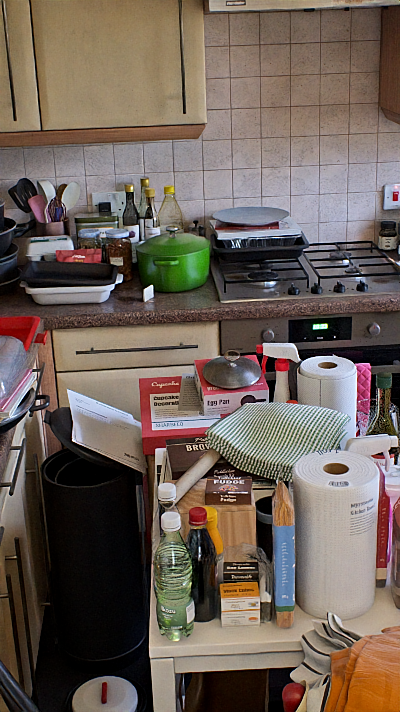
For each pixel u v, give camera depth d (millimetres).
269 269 3088
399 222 3121
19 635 2148
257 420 1916
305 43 3058
